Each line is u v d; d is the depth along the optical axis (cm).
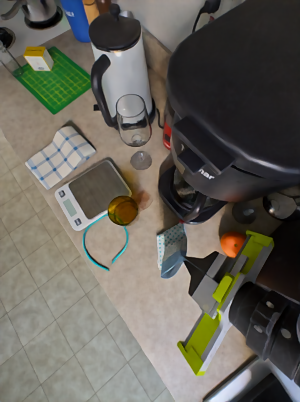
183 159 13.7
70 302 118.2
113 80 34.8
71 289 120.5
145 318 36.3
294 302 20.2
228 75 12.0
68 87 54.6
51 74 56.4
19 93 54.7
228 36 13.0
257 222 41.4
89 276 122.6
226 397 31.7
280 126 10.7
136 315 36.5
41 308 117.6
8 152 153.4
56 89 54.5
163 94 53.1
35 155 47.2
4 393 105.0
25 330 114.2
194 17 36.4
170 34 44.3
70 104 52.9
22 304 118.6
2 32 62.1
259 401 30.0
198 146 11.4
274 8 13.8
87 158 47.2
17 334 113.6
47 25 64.3
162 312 36.5
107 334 112.4
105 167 44.5
